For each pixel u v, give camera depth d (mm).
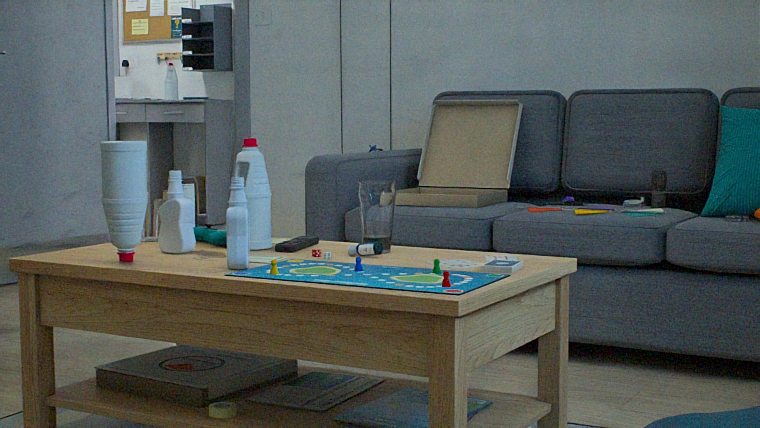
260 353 2006
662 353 3348
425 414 2139
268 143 4719
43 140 4829
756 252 2857
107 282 2183
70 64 4948
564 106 3786
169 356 2495
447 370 1799
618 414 2680
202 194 7121
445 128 3840
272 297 1951
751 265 2867
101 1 5099
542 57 4055
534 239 3168
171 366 2397
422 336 1830
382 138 4431
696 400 2807
